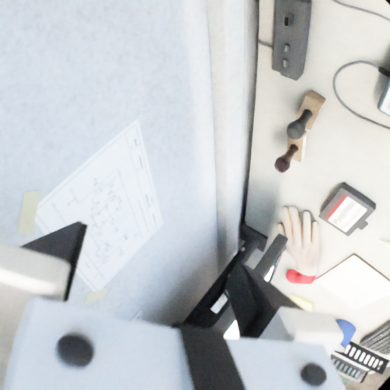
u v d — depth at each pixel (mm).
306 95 432
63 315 51
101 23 242
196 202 575
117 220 401
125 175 371
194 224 617
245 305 98
